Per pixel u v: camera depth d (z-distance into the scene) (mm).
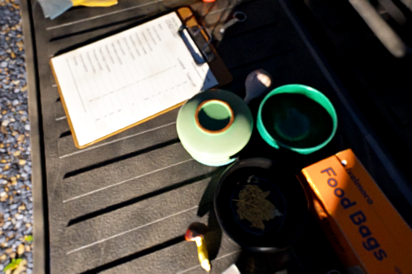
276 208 398
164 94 501
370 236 328
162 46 550
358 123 472
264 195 407
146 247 400
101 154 466
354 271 345
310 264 377
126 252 399
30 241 1201
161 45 551
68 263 397
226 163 439
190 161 452
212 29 571
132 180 444
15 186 1307
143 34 566
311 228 399
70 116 491
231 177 402
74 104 501
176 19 580
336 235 351
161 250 394
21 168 1346
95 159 463
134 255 396
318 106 428
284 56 536
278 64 528
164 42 554
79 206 431
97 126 479
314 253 386
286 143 441
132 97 502
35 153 475
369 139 459
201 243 382
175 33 563
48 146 478
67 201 435
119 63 537
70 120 490
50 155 470
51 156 470
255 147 457
